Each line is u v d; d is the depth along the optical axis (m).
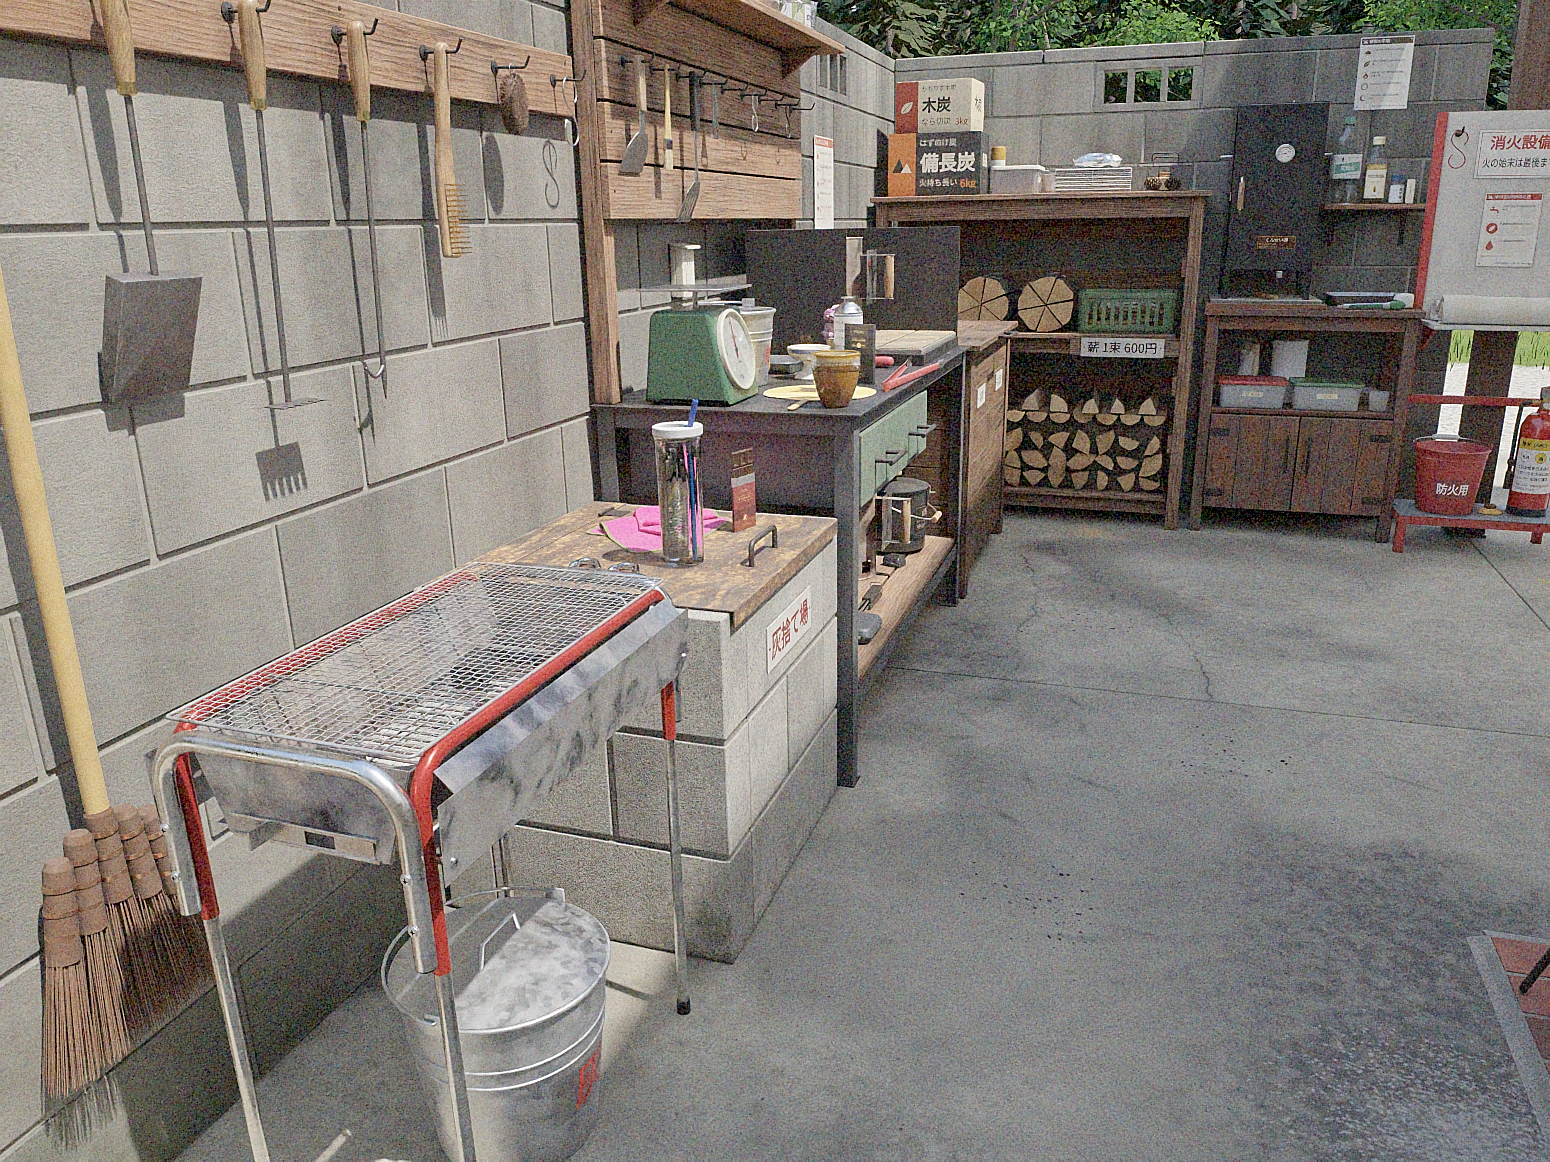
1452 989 1.716
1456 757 2.459
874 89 4.297
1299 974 1.764
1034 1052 1.614
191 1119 1.463
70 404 1.220
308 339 1.561
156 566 1.350
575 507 2.332
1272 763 2.455
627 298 2.477
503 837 1.725
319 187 1.555
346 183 1.605
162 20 1.260
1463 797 2.288
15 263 1.145
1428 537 4.154
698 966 1.822
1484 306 3.716
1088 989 1.745
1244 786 2.359
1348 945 1.831
